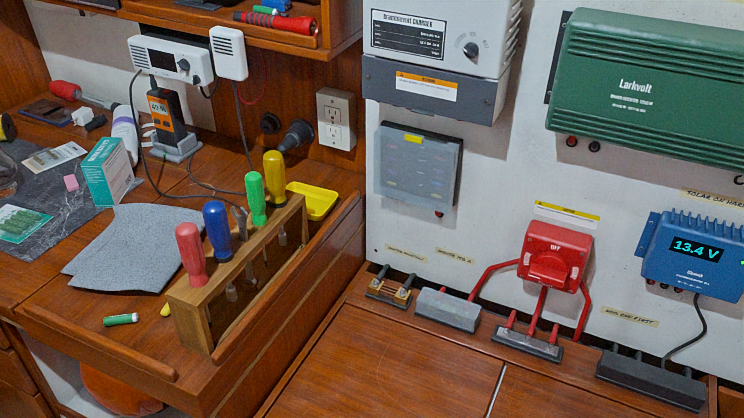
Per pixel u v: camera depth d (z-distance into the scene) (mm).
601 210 952
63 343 901
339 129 1141
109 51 1371
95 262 971
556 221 1002
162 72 996
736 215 859
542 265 987
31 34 1445
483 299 1280
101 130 1362
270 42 897
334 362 1059
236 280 970
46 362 1178
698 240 862
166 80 1341
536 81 876
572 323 1118
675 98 736
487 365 1057
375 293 1177
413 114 1006
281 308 962
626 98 763
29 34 1441
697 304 949
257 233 890
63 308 916
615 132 793
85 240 1047
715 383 1030
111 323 881
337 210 1091
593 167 915
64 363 1223
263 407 982
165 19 967
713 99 718
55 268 988
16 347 1107
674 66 716
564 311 1110
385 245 1221
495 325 1132
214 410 851
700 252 871
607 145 884
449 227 1116
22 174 1207
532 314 1150
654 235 911
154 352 849
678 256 891
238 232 892
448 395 1006
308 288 1042
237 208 1128
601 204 946
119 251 993
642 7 757
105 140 1128
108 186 1089
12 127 1315
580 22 738
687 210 887
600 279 1031
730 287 883
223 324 881
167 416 1239
